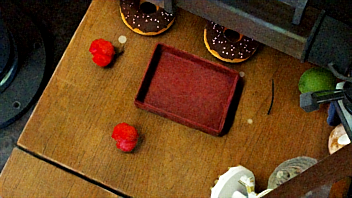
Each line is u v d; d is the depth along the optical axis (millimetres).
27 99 1902
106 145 1007
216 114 1047
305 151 1055
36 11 2048
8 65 1836
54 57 2007
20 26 1972
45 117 1005
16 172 971
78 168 988
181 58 1068
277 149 1049
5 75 1849
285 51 884
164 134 1027
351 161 380
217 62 1082
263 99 1073
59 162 987
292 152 1051
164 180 1003
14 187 963
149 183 998
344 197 373
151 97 1039
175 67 1063
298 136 1062
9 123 1906
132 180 995
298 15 820
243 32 895
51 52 2011
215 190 935
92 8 1078
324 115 1081
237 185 956
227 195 949
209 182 1013
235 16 866
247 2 859
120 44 1065
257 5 857
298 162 986
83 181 983
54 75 1030
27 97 1904
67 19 2055
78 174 999
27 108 1922
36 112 1006
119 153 1006
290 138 1058
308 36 836
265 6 856
